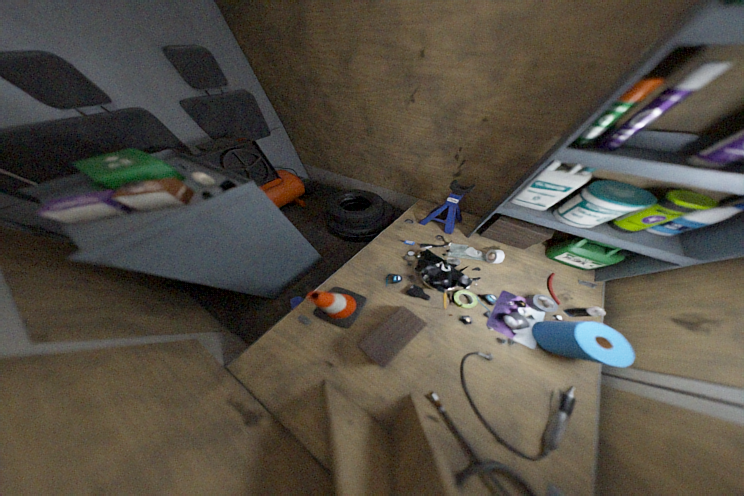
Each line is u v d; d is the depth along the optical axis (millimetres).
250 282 874
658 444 493
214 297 1162
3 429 296
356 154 1361
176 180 549
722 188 462
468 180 1082
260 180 1290
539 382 670
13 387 347
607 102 438
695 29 323
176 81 958
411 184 1342
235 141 1080
